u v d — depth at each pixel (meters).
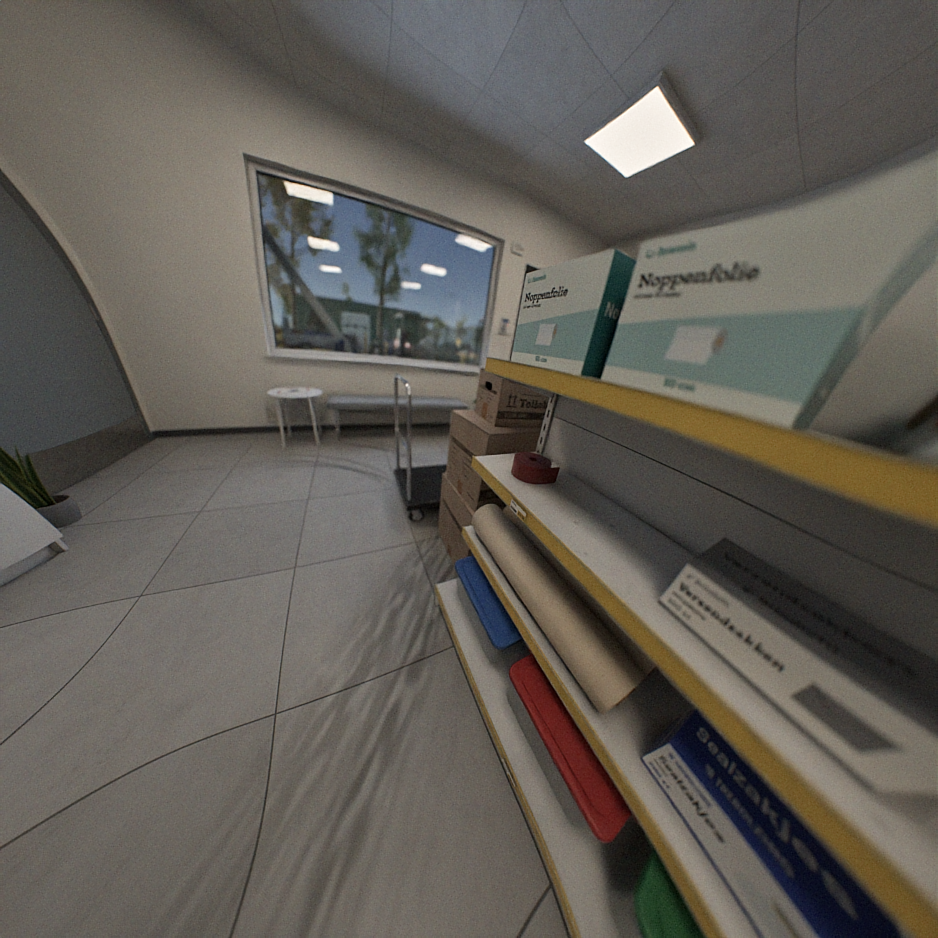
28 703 0.544
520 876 0.437
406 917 0.388
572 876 0.384
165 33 1.186
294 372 2.261
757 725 0.214
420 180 1.989
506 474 0.684
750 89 1.115
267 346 2.078
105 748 0.497
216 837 0.426
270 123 1.436
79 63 1.145
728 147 1.397
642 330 0.322
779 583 0.295
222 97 1.311
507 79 1.256
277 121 1.445
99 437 1.397
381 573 1.141
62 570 0.822
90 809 0.441
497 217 2.410
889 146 1.283
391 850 0.445
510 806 0.531
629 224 2.569
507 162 1.966
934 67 1.063
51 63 1.129
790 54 1.013
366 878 0.413
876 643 0.222
